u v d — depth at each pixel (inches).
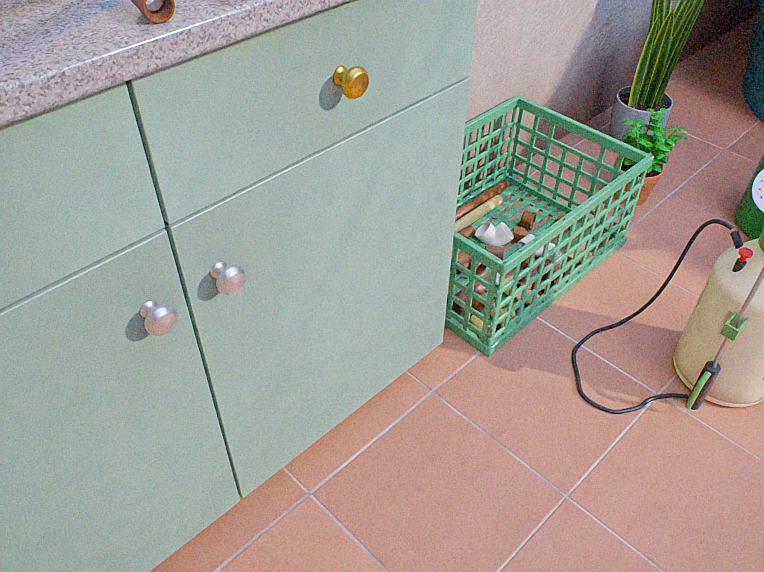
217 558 41.23
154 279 26.66
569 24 64.71
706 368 46.78
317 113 28.42
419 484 44.95
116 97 21.69
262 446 38.66
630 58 78.13
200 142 24.91
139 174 23.75
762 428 48.44
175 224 26.13
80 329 25.32
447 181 38.43
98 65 19.93
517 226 64.07
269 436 38.66
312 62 26.81
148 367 28.90
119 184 23.38
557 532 42.66
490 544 42.05
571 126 60.25
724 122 78.70
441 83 33.44
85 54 19.72
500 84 61.43
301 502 43.95
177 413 31.81
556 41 64.59
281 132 27.51
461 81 34.66
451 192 39.35
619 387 50.93
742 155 73.76
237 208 27.91
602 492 44.68
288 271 32.35
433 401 49.80
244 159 26.84
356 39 27.87
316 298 35.10
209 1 22.56
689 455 46.77
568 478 45.40
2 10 21.84
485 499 44.23
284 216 30.19
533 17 59.77
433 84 33.02
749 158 73.35
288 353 35.82
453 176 38.62
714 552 41.85
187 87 23.35
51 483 28.28
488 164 65.62
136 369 28.45
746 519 43.44
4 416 24.86
